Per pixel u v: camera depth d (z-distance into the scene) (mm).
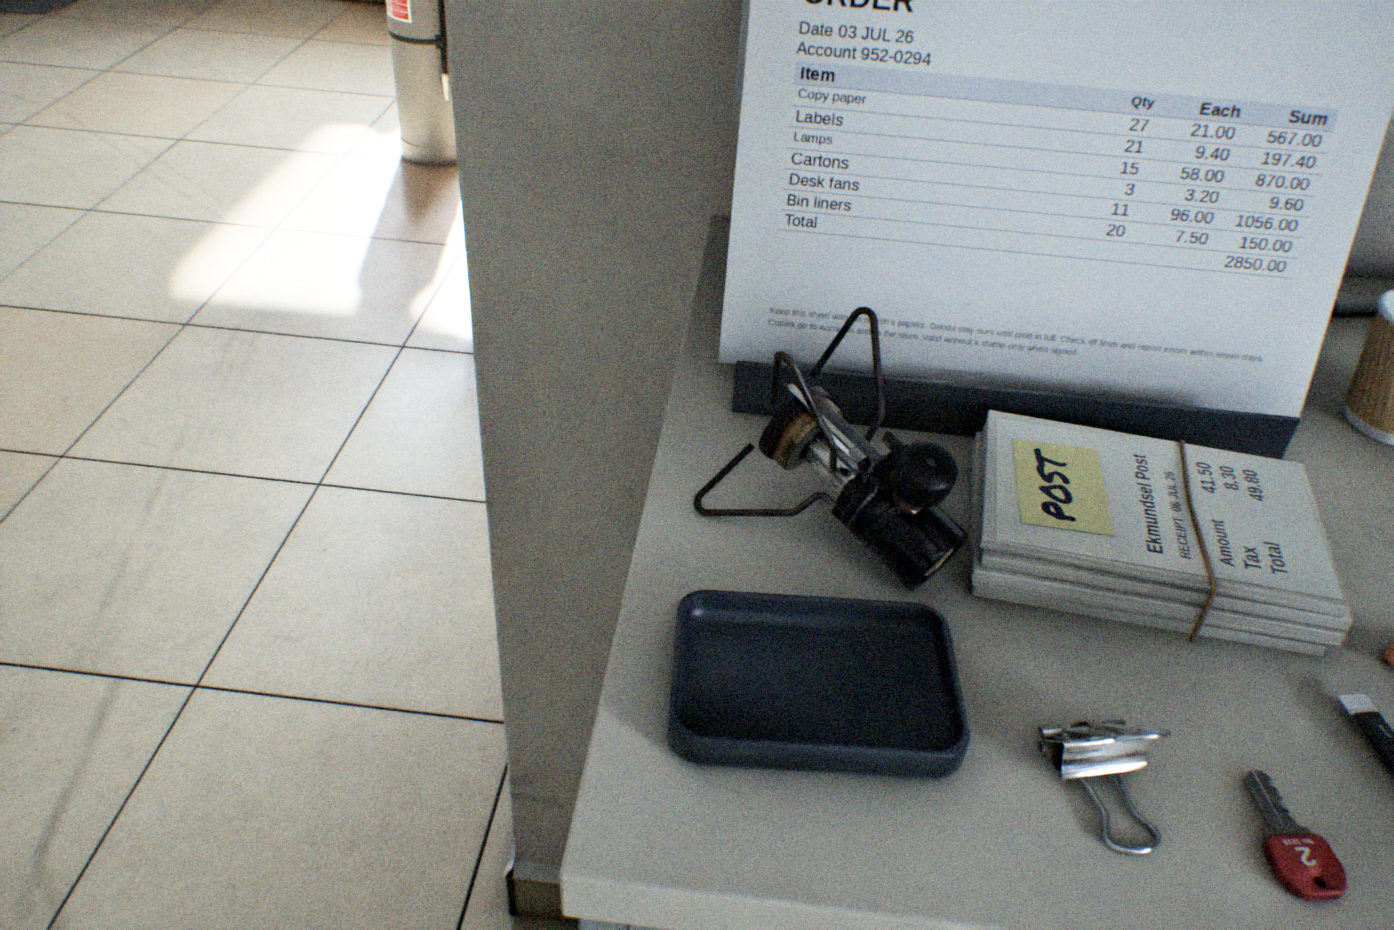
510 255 800
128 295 2394
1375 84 508
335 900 1322
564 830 1223
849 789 386
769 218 554
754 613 442
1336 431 580
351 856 1369
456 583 1755
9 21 3770
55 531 1799
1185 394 569
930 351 572
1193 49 509
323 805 1424
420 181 2933
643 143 739
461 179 769
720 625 440
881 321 568
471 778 1468
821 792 385
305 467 1963
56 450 1963
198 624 1657
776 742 381
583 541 961
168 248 2570
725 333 578
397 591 1734
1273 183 527
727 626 439
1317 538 462
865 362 577
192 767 1458
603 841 365
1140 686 432
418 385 2184
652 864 359
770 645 433
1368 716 418
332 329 2330
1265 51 507
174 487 1901
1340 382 619
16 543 1772
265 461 1971
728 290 569
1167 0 502
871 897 354
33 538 1783
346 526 1847
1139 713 421
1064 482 482
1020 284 555
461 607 1714
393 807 1427
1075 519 462
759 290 568
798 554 481
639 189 759
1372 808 392
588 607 1009
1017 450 499
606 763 389
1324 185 526
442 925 1305
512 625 1034
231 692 1559
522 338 842
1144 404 536
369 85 3474
